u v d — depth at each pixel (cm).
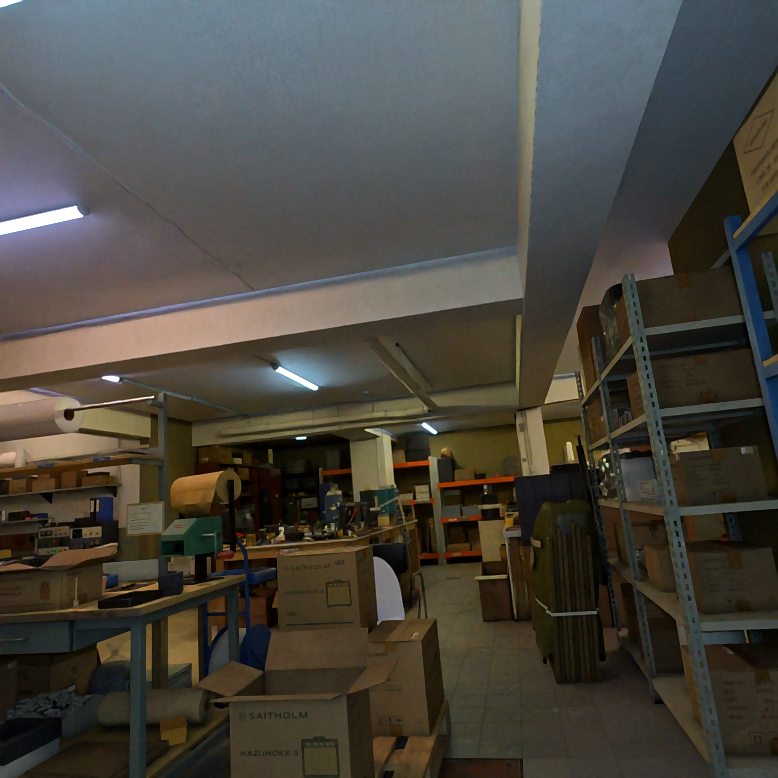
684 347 270.1
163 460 295.3
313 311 367.5
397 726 243.3
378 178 260.9
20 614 207.1
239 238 305.7
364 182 263.1
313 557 280.0
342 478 1087.2
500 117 226.0
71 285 345.5
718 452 225.5
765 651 228.0
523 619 497.1
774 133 133.6
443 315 358.2
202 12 167.1
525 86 180.3
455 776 231.8
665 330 228.5
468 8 174.0
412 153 244.3
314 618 274.3
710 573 220.4
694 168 276.6
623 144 185.4
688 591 209.2
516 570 505.8
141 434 741.8
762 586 216.9
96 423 662.8
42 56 177.5
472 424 991.0
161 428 299.0
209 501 260.8
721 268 234.3
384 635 261.9
